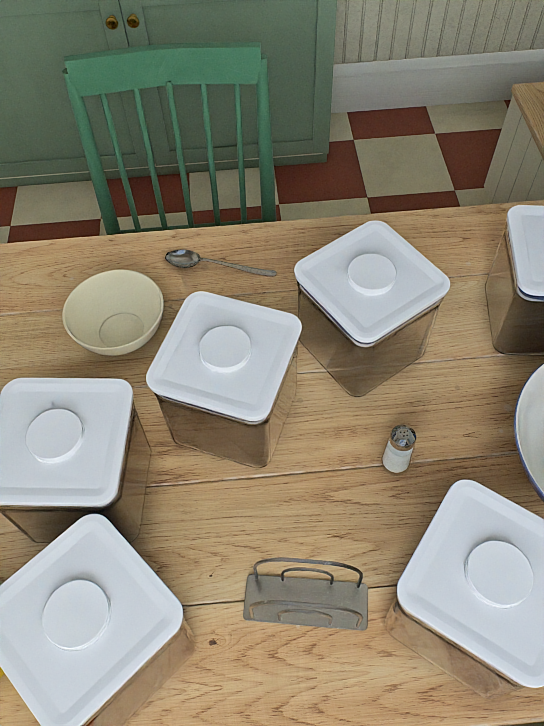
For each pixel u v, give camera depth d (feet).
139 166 7.360
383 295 2.822
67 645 2.045
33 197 7.544
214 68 4.193
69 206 7.449
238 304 2.805
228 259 3.652
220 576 2.702
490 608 2.111
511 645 2.049
